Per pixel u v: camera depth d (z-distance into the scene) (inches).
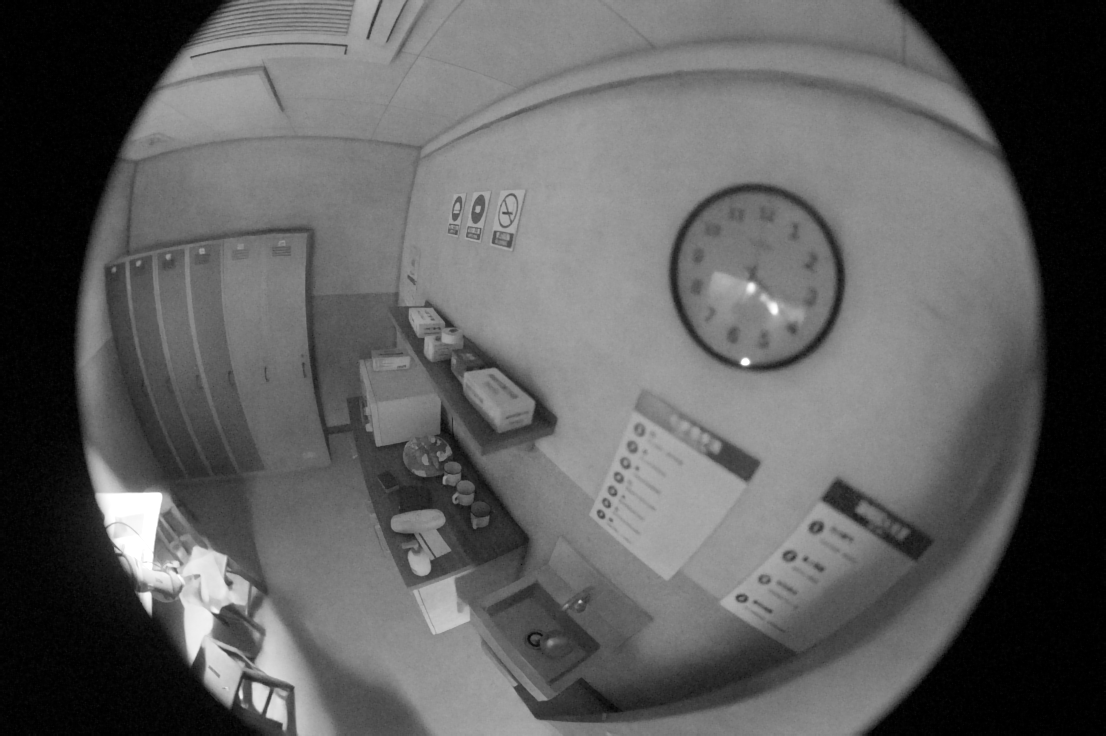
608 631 27.65
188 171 21.04
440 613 35.19
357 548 53.29
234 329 41.71
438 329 48.63
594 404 29.02
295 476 62.89
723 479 19.38
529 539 41.10
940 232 5.91
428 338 40.47
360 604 40.02
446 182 53.86
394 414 48.93
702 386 20.75
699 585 20.43
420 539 35.05
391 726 15.91
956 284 5.60
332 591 39.28
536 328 34.63
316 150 49.71
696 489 21.11
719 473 19.64
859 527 10.68
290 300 51.37
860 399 11.90
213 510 34.23
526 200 34.18
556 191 30.18
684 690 19.42
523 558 43.31
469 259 46.28
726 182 17.17
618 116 22.79
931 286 7.30
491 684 32.86
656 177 21.35
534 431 31.75
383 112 40.47
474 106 40.57
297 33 8.31
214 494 38.29
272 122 29.77
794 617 12.71
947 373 6.67
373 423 46.53
